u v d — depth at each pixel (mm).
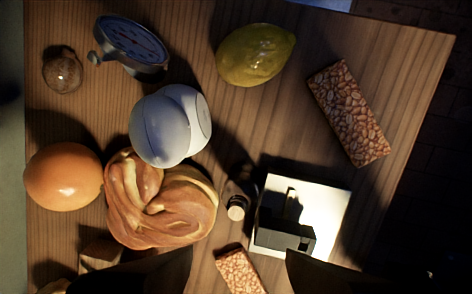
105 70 330
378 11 1049
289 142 328
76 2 313
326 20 290
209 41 308
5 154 361
